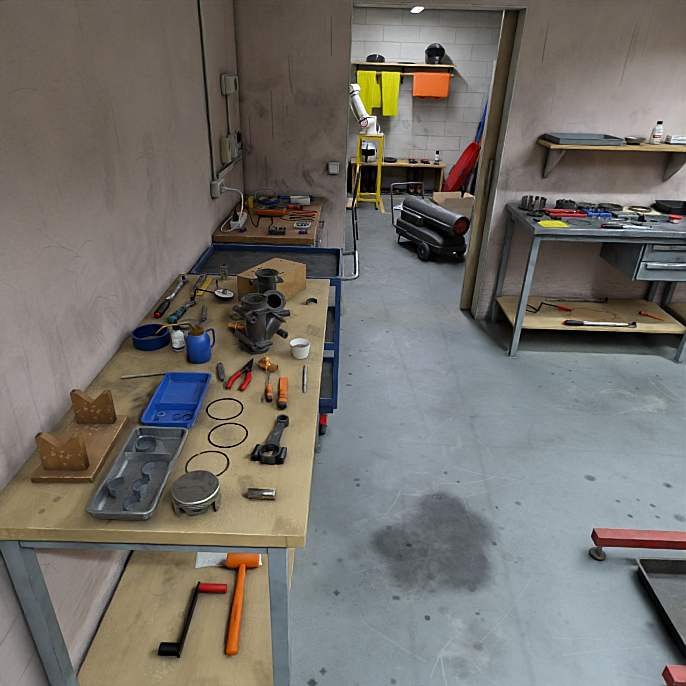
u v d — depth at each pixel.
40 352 1.249
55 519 1.059
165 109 2.043
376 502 2.347
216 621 1.599
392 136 7.941
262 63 3.299
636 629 1.857
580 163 3.544
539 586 1.995
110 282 1.608
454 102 7.715
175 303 2.005
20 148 1.150
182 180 2.279
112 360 1.616
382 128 7.892
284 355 1.674
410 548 2.130
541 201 3.447
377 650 1.759
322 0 3.142
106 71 1.543
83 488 1.137
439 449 2.685
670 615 1.832
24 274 1.177
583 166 3.552
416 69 7.526
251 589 1.698
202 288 2.131
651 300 3.928
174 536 1.044
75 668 1.481
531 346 3.716
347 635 1.801
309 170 3.590
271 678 1.458
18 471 1.178
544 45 3.232
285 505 1.108
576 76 3.307
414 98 7.698
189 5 2.309
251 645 1.537
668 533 2.083
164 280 2.090
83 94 1.414
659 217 3.392
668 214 3.468
